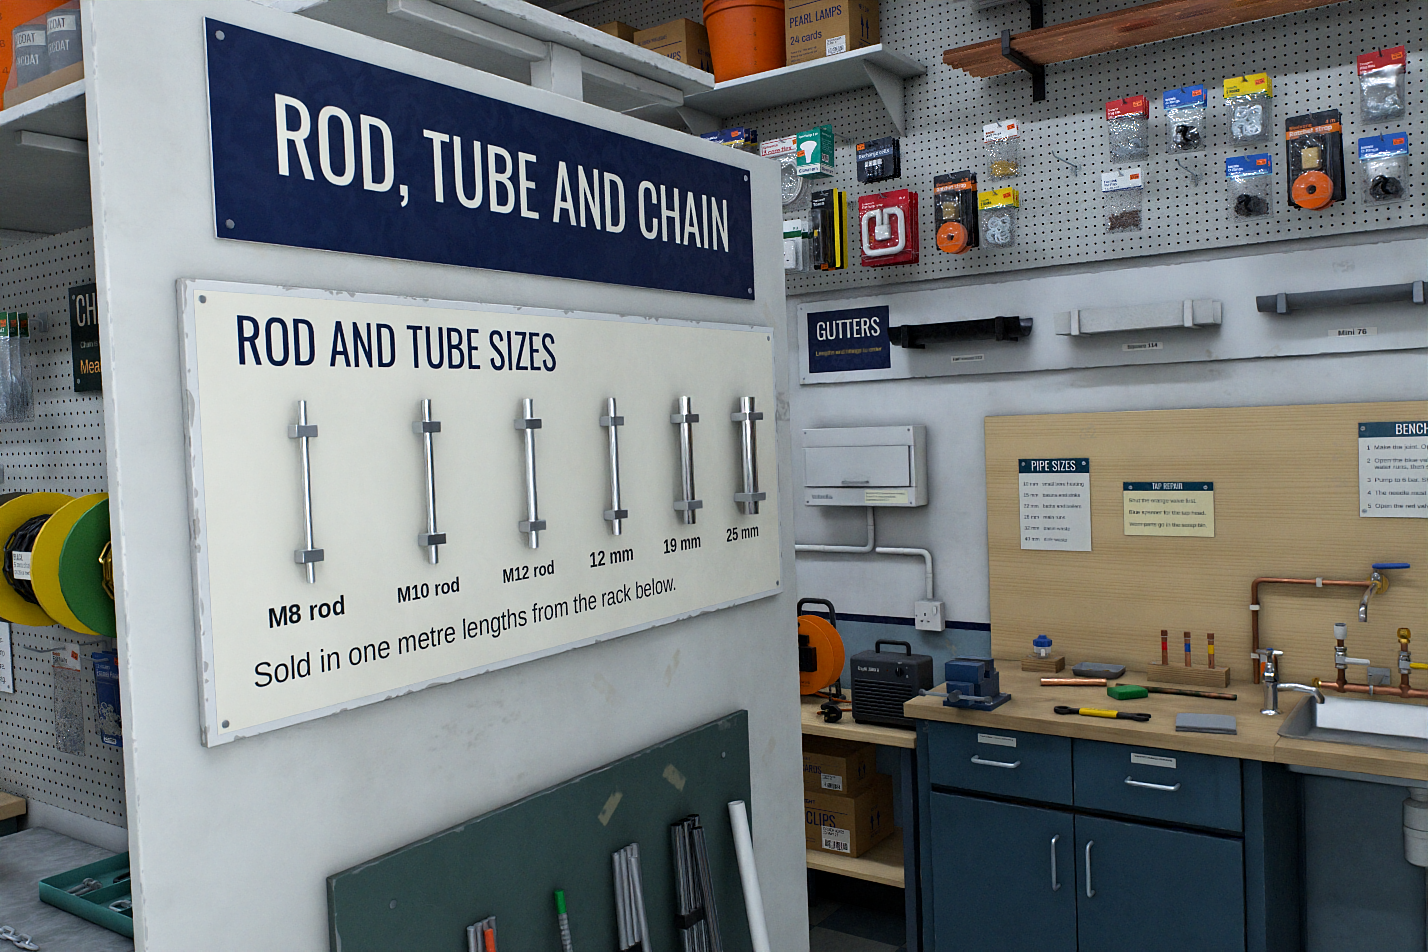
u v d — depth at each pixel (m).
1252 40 3.043
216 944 1.056
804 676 3.632
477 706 1.320
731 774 1.708
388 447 1.206
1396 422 2.898
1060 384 3.400
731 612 1.742
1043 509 3.425
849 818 3.468
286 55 1.121
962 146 3.513
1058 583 3.414
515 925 1.343
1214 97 3.103
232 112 1.074
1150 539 3.257
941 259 3.570
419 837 1.249
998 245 3.465
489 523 1.322
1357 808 3.012
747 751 1.744
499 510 1.335
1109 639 3.337
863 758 3.594
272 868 1.103
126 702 0.998
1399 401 2.896
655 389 1.576
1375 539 2.941
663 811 1.574
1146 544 3.264
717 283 1.714
